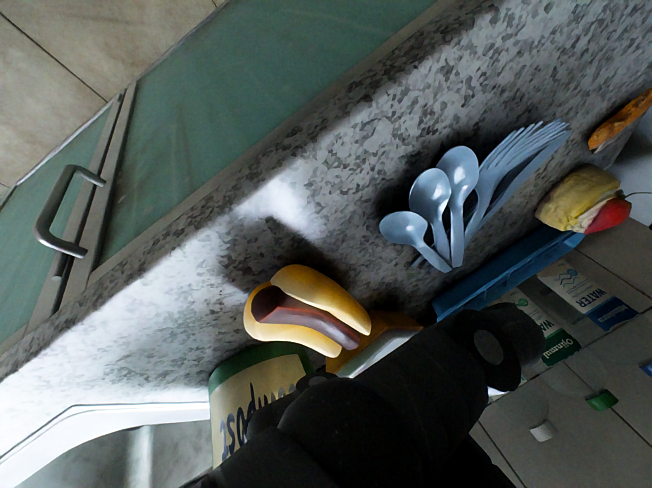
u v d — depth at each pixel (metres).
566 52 0.165
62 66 0.623
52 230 0.335
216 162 0.221
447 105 0.154
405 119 0.149
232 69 0.331
